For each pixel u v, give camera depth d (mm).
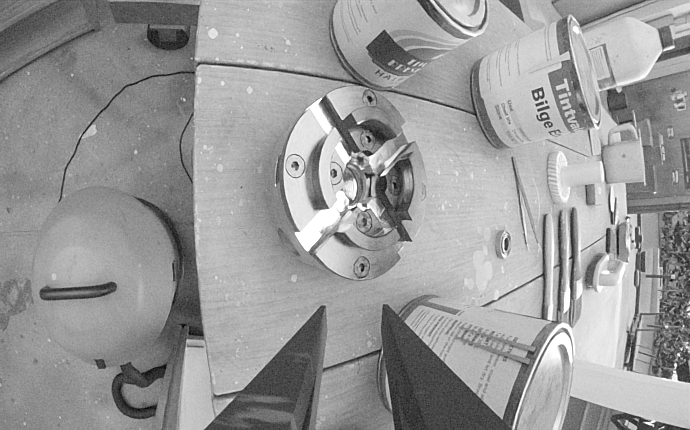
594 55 308
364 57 200
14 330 511
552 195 416
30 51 512
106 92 708
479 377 146
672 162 3495
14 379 487
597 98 240
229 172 175
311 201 146
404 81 254
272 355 184
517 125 275
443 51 178
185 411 680
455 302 225
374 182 184
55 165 620
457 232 282
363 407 218
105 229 403
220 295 169
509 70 258
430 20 149
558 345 150
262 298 183
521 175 362
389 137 168
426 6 142
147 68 779
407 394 58
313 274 202
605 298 679
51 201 613
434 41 164
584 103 204
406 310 237
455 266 279
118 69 726
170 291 532
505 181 336
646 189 3741
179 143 837
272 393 53
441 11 140
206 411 712
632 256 5910
